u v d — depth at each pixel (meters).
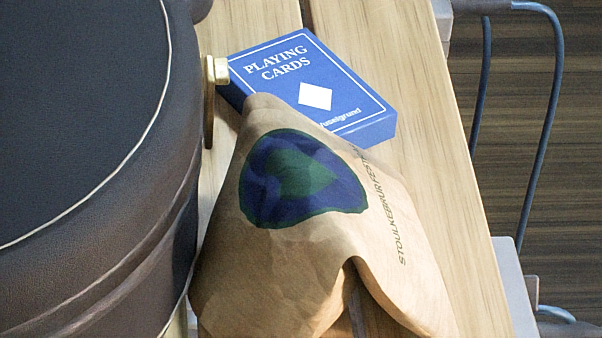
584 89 2.506
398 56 1.087
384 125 1.017
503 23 2.609
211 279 0.900
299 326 0.873
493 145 2.403
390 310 0.873
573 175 2.368
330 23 1.107
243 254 0.884
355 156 0.935
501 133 2.423
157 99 0.843
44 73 0.846
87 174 0.800
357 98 1.023
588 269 2.236
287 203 0.875
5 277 0.755
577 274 2.228
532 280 1.019
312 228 0.856
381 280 0.853
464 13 1.233
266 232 0.876
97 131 0.821
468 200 0.994
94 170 0.802
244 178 0.906
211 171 0.998
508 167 2.371
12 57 0.852
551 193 2.338
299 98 1.020
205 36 1.089
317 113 1.011
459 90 2.486
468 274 0.950
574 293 2.203
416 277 0.884
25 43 0.861
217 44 1.084
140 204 0.803
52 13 0.881
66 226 0.776
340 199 0.878
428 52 1.092
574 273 2.229
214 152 1.010
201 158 0.931
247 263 0.881
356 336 2.125
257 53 1.049
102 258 0.791
